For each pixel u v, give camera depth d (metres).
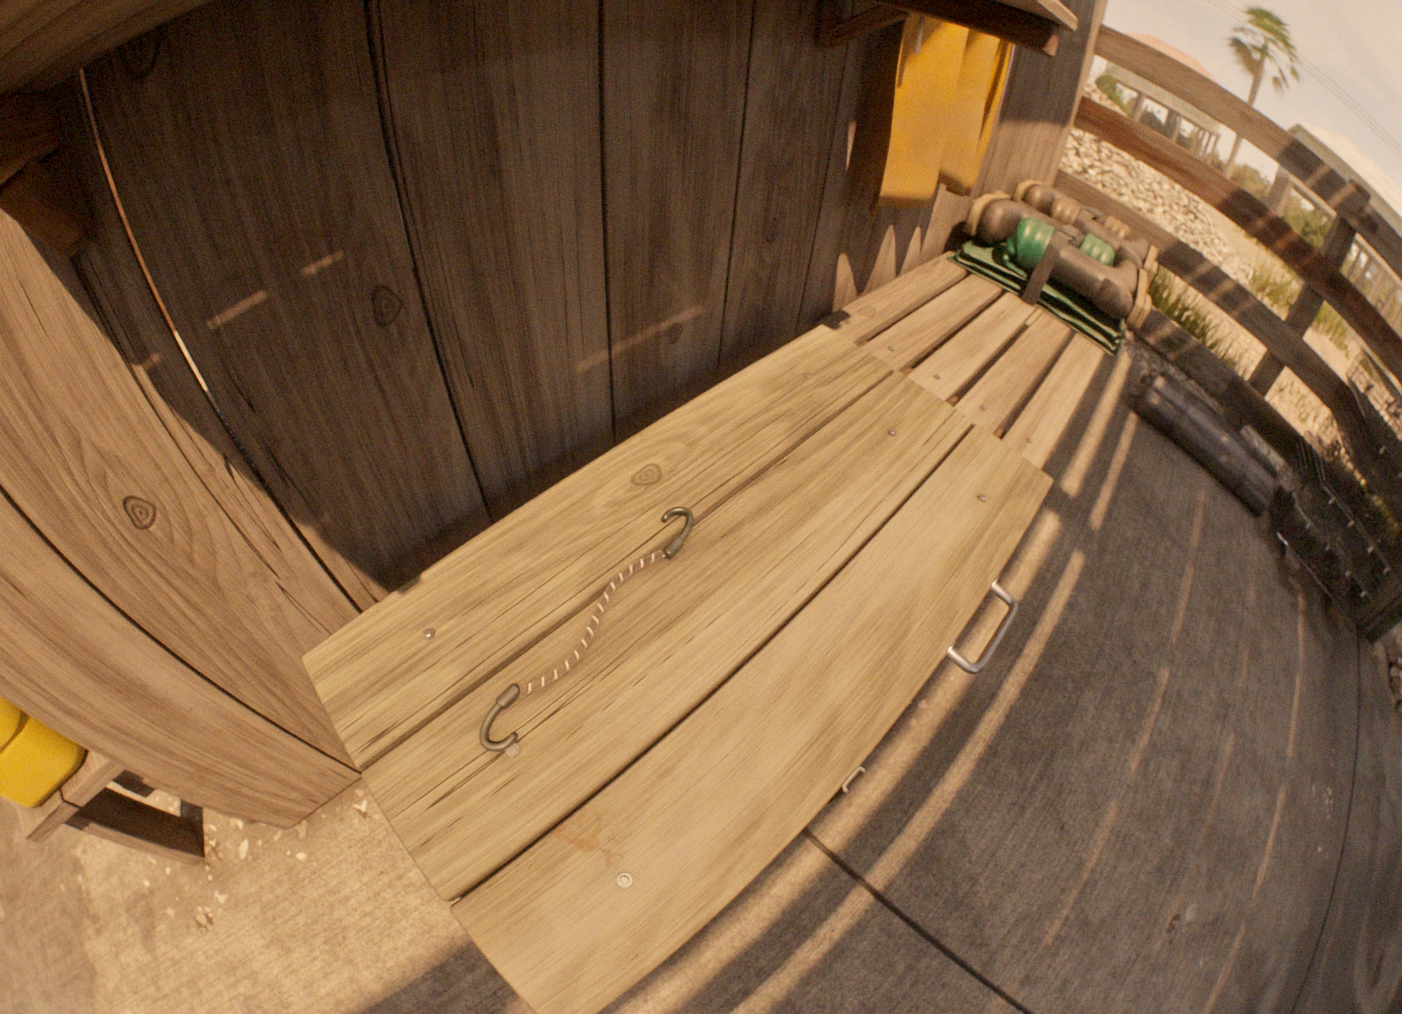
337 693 0.440
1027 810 0.783
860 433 0.669
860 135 0.668
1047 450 0.736
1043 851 0.732
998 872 0.719
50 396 0.203
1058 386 0.843
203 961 0.510
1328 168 0.621
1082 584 1.081
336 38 0.225
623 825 0.394
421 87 0.292
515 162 0.389
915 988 0.609
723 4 0.390
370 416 0.444
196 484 0.340
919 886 0.719
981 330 0.928
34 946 0.319
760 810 0.404
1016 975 0.596
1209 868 0.632
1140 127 1.177
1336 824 0.563
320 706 0.599
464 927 0.332
